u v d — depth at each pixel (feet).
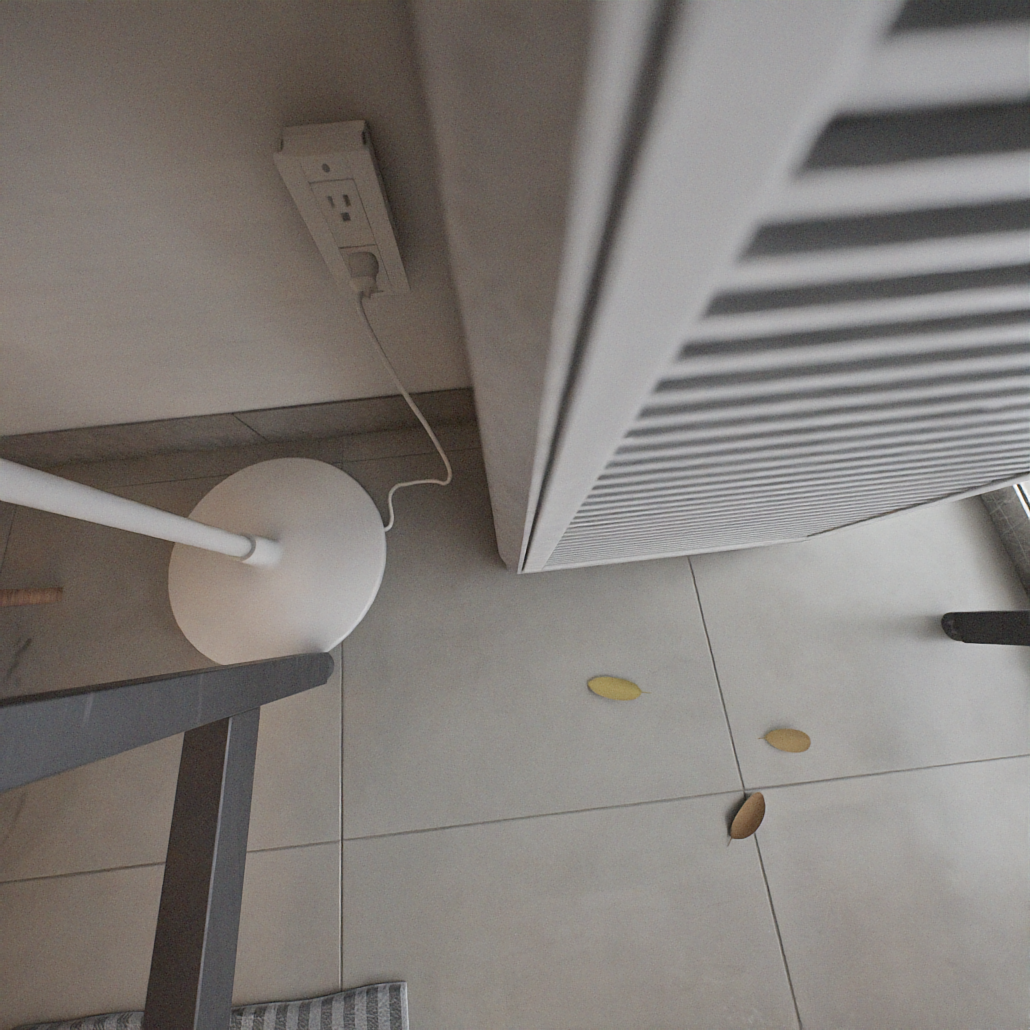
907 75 0.176
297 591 1.936
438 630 1.990
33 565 2.108
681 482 0.734
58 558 2.116
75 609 2.042
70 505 1.055
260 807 1.791
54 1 0.709
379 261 1.138
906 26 0.168
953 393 0.533
